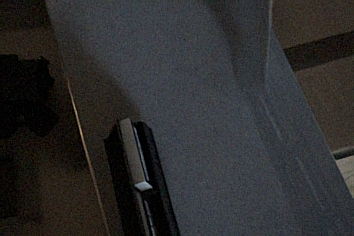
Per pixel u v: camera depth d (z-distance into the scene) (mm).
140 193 696
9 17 1222
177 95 826
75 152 1085
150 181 724
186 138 795
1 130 1013
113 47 859
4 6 1234
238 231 738
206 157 783
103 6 893
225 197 758
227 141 796
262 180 771
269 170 778
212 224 741
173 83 835
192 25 883
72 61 845
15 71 893
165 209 706
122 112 810
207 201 755
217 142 794
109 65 845
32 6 1237
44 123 966
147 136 755
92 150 781
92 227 1021
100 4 895
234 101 825
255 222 744
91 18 882
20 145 1088
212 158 783
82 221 1025
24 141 1092
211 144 793
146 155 753
